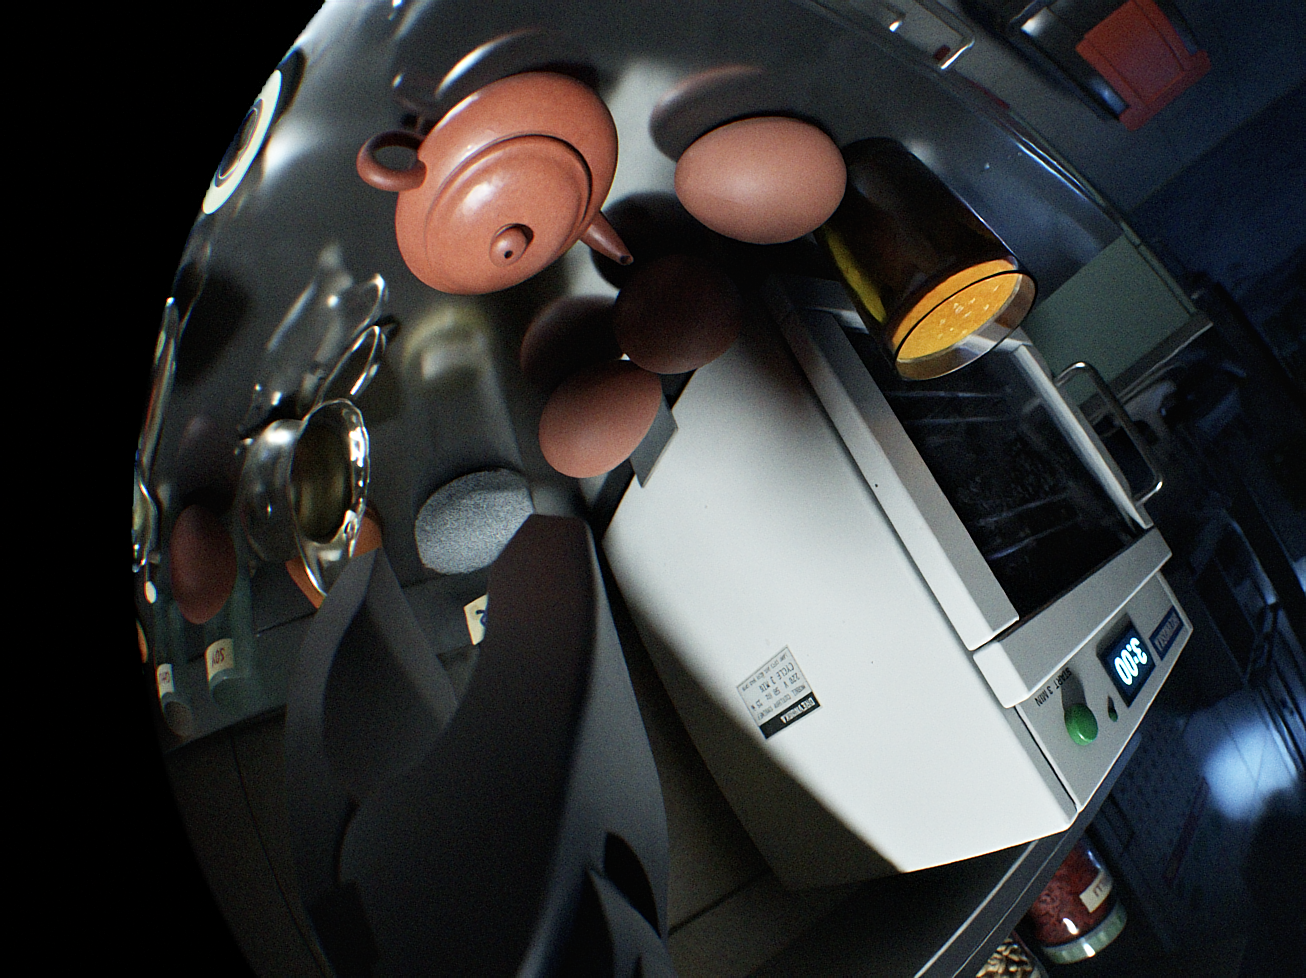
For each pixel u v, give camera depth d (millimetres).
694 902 375
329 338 124
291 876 106
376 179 73
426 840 52
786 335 296
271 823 112
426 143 88
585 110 123
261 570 147
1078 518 502
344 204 86
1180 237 2765
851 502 289
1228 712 1321
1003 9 600
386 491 226
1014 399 542
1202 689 1230
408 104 80
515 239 125
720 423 332
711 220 205
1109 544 520
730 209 199
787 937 409
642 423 291
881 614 292
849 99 228
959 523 292
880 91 232
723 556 351
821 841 359
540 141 113
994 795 277
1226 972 464
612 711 99
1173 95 828
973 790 283
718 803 443
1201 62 742
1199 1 1079
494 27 83
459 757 65
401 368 179
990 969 355
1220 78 1511
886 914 380
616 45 130
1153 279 1082
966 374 540
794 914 427
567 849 66
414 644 110
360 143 72
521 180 115
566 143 124
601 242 177
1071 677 325
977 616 266
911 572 279
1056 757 280
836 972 308
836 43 190
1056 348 1221
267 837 99
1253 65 1469
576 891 66
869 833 331
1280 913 1022
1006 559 576
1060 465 531
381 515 235
